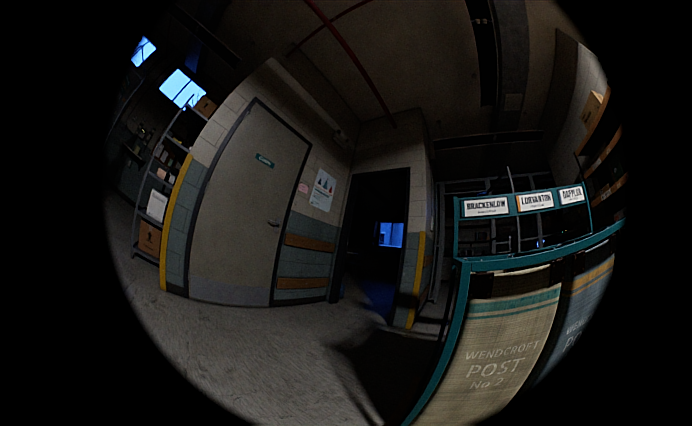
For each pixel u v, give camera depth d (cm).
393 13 108.0
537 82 97.3
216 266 75.3
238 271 92.8
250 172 120.0
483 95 139.4
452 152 342.1
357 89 237.6
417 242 160.7
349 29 137.3
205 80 163.4
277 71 139.9
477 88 174.6
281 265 136.7
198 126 99.3
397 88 222.9
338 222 229.4
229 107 96.1
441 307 174.7
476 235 411.5
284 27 124.6
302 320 106.3
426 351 68.3
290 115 164.0
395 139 245.6
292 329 84.1
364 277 412.9
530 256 17.2
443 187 286.4
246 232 109.8
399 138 242.1
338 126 247.4
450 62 153.8
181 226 55.1
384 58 176.2
